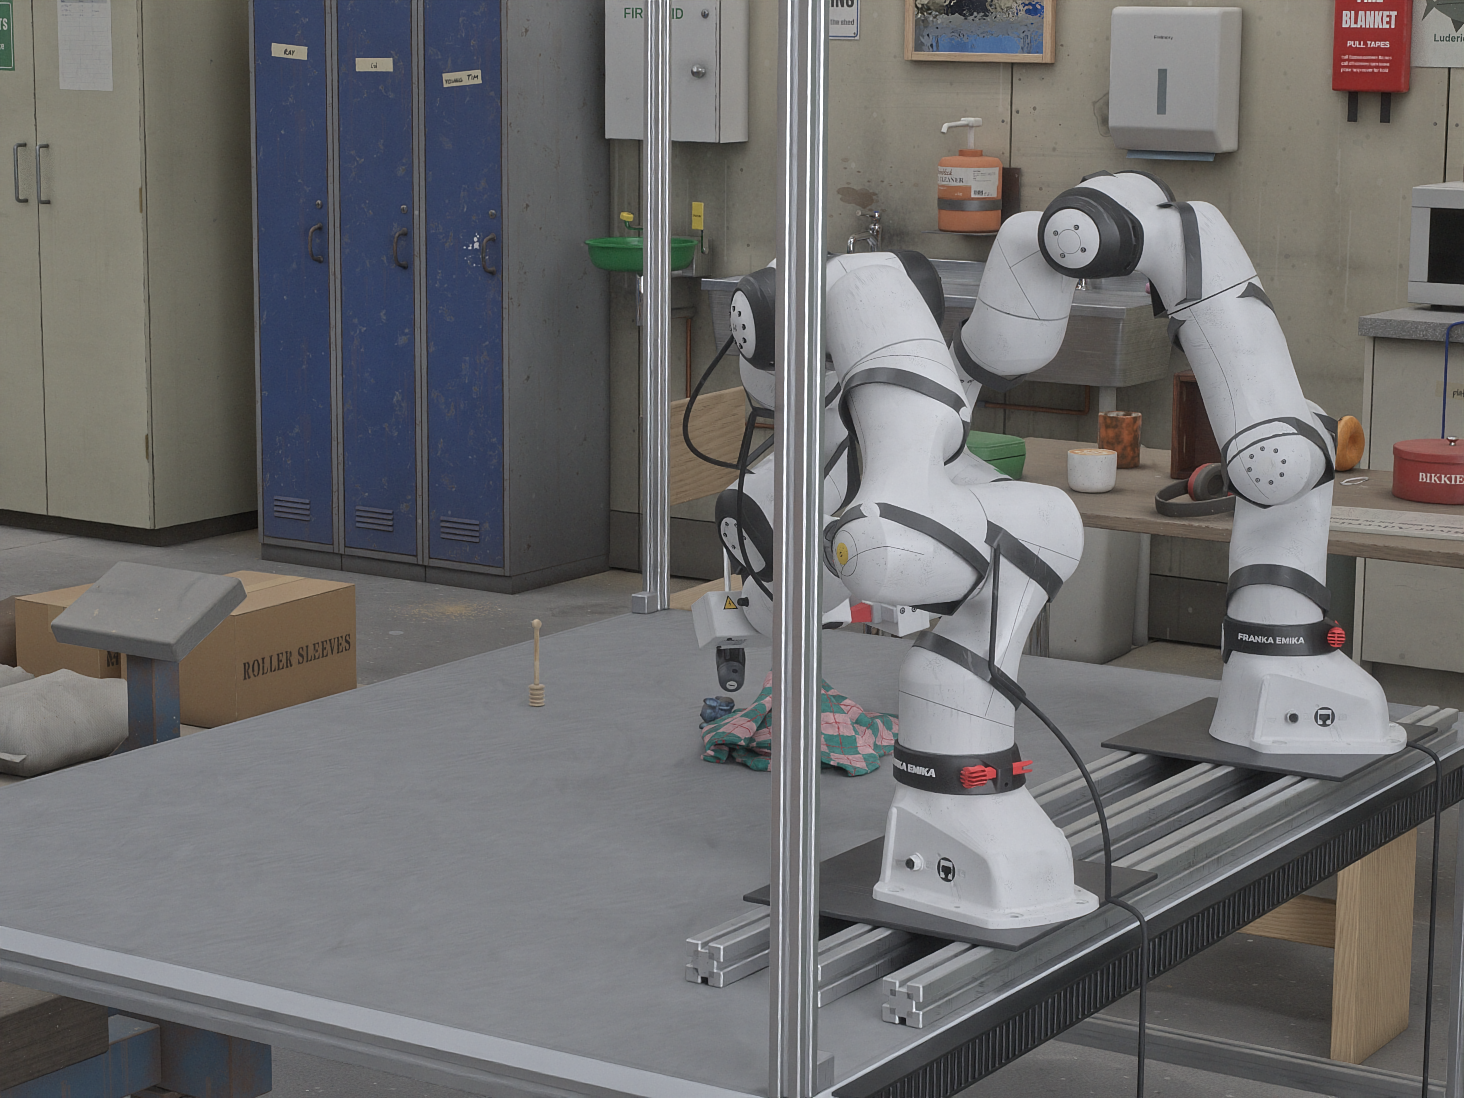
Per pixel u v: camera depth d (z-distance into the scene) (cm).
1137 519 529.4
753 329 317.2
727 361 859.3
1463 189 694.8
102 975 303.9
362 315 869.7
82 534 941.1
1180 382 568.3
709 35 829.6
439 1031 280.6
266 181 882.5
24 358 935.9
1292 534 365.2
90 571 884.9
